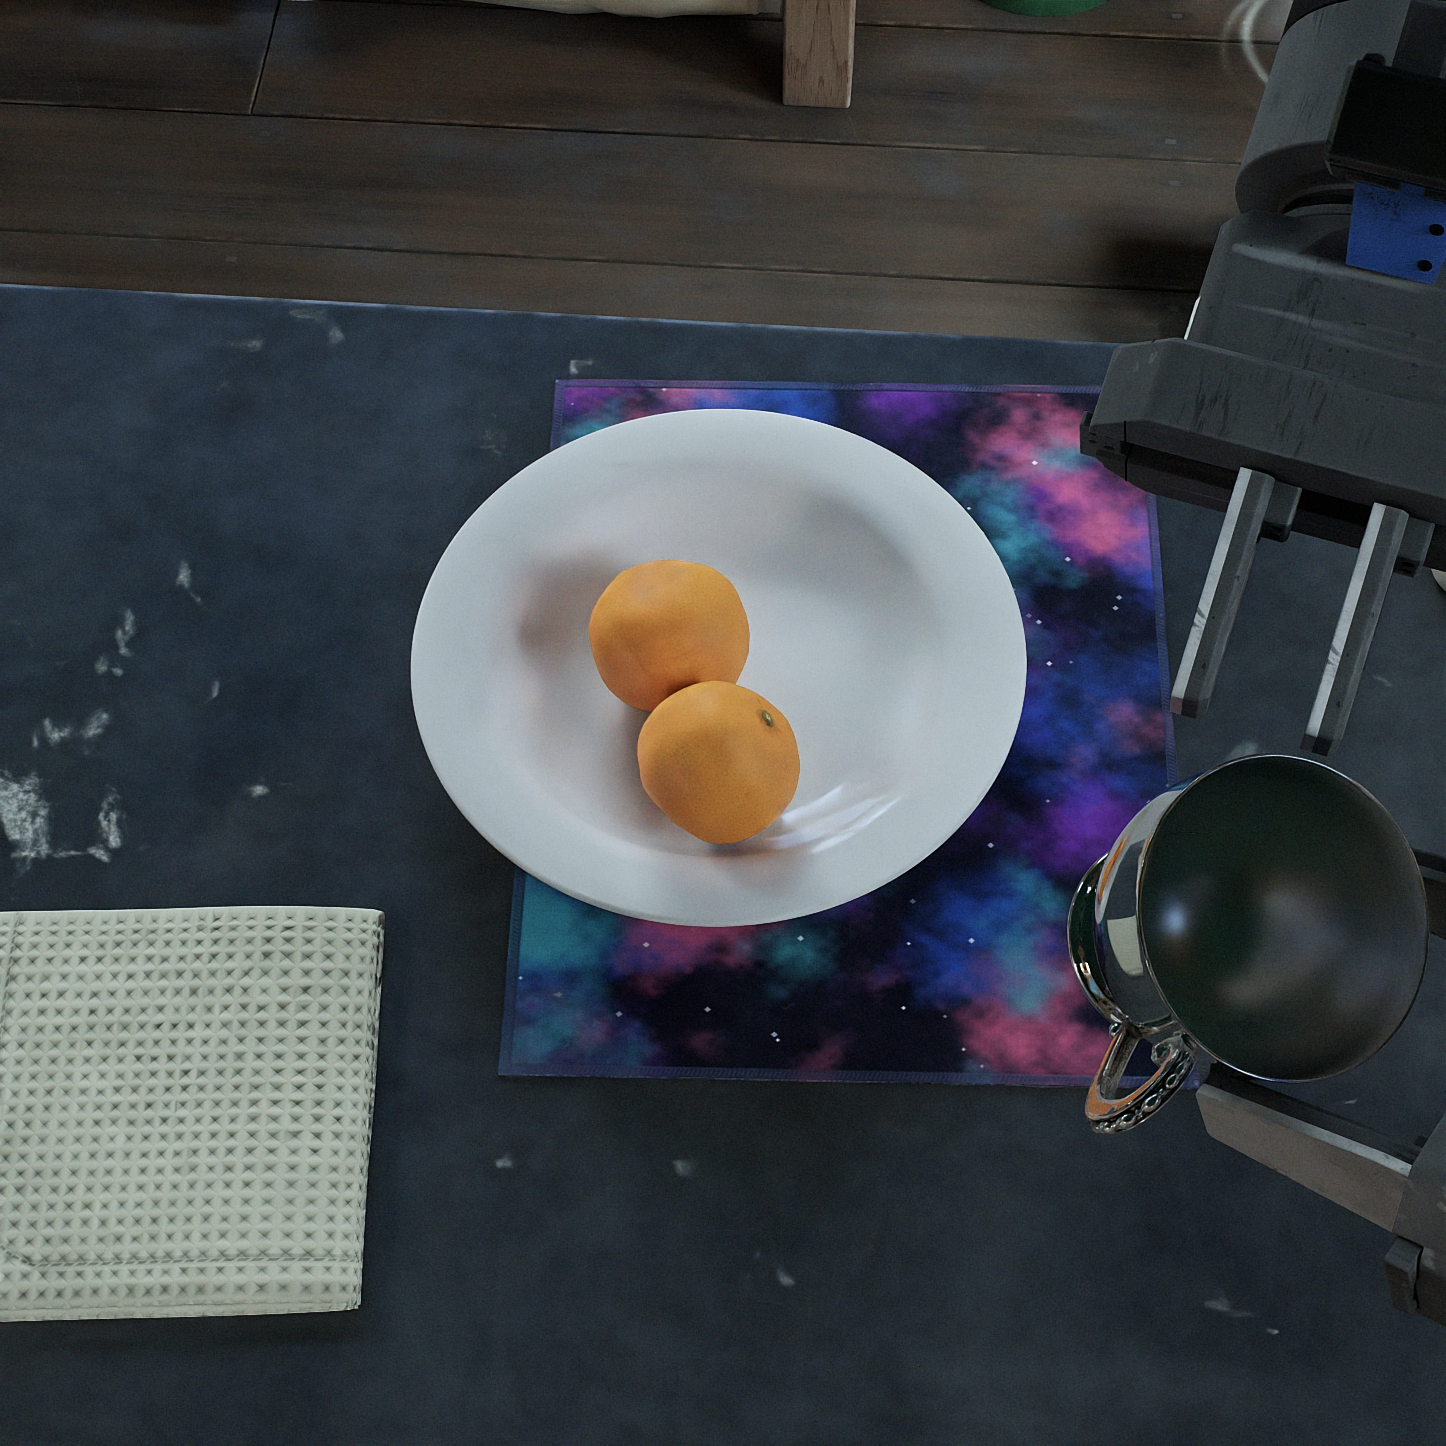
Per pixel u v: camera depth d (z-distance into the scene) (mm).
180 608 983
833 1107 868
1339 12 633
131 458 1022
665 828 913
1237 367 621
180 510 1008
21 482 1017
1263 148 639
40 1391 819
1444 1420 807
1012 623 933
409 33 2260
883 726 936
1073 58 2231
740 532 982
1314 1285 832
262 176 2170
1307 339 623
